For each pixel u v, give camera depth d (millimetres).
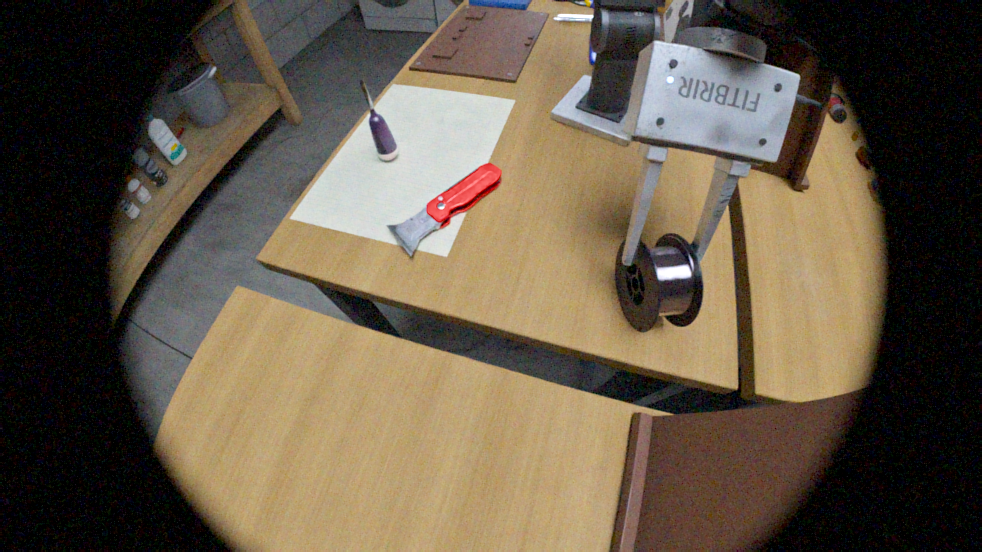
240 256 1386
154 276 1345
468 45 669
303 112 1897
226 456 303
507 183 479
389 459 306
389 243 430
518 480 296
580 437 313
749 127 237
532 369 1130
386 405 331
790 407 187
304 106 1929
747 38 206
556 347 369
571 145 517
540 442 312
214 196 1578
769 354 346
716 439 230
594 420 321
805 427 171
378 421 324
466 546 269
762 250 415
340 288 414
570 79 611
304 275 414
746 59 219
